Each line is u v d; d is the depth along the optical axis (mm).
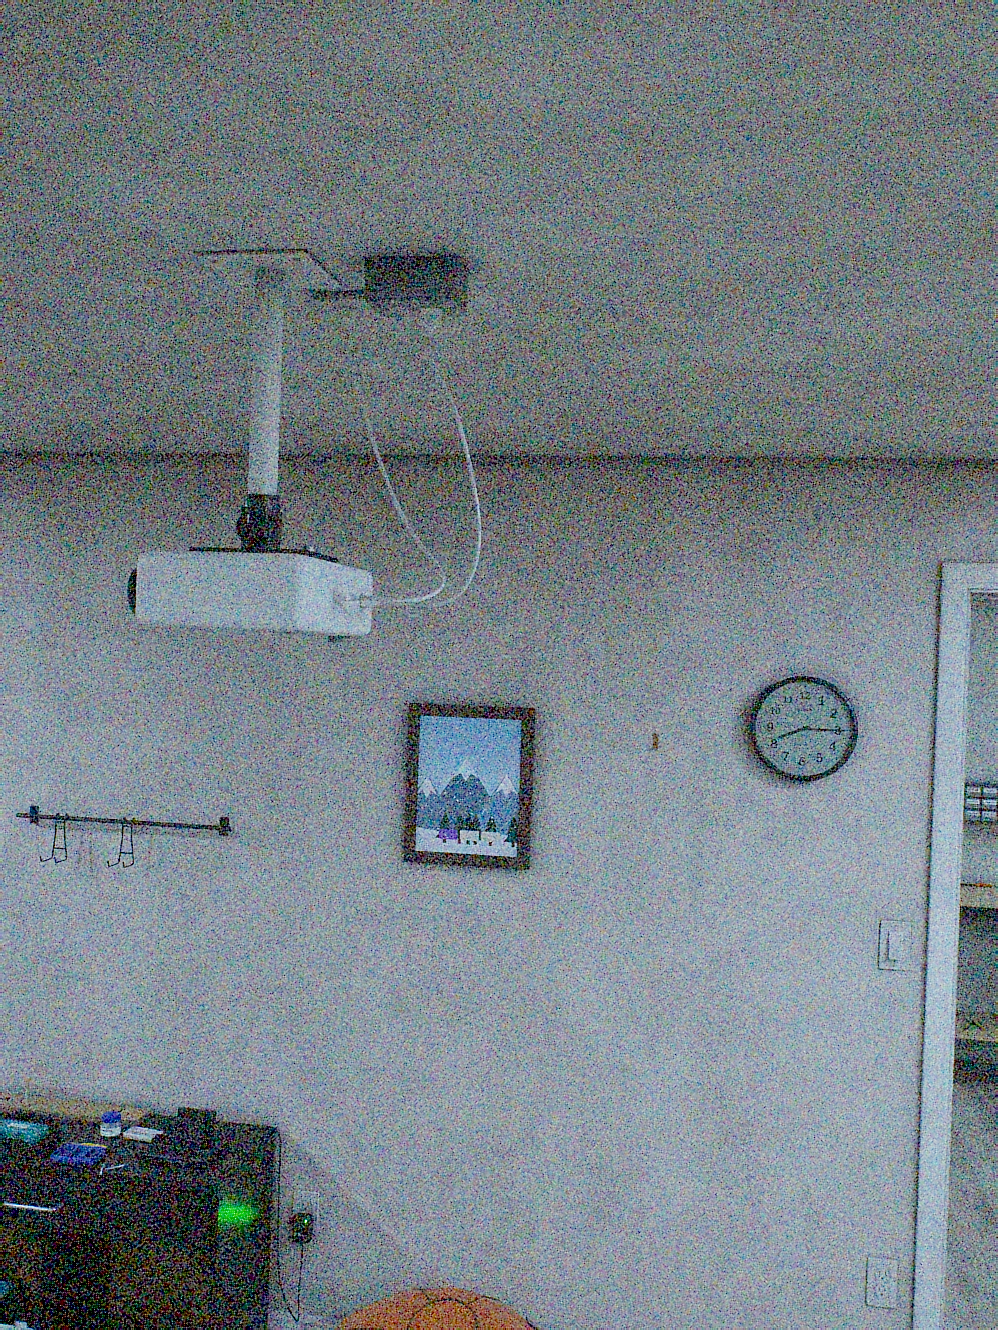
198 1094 3379
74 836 3445
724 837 3131
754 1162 3117
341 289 1792
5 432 3146
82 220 1538
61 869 3451
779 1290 3106
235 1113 3360
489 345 2084
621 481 3178
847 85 1108
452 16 1013
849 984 3077
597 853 3188
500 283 1735
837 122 1184
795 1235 3099
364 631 1796
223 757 3368
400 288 1632
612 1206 3180
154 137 1277
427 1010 3266
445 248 1594
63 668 3451
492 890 3236
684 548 3150
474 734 3224
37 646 3465
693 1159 3144
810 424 2662
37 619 3465
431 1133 3264
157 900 3401
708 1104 3137
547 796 3211
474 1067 3244
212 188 1414
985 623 6159
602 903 3185
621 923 3177
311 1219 3301
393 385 2424
